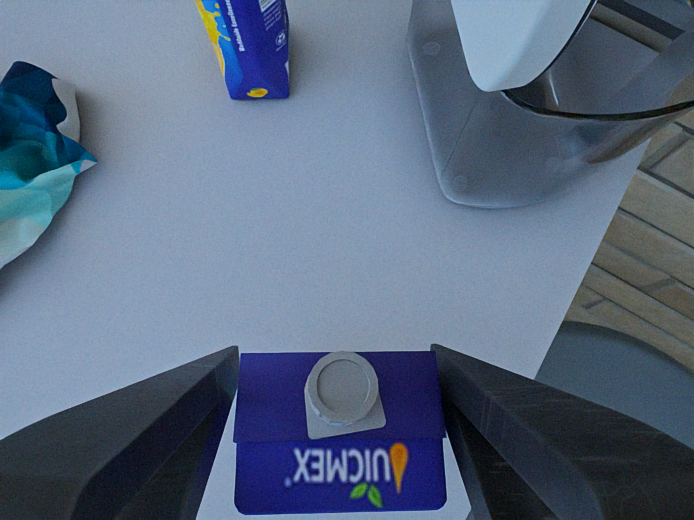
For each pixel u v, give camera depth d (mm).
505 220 305
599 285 669
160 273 289
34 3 326
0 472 71
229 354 134
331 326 286
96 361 276
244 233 296
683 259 526
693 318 614
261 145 309
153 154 305
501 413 96
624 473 71
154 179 301
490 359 285
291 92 318
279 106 316
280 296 288
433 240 300
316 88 320
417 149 313
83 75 315
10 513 67
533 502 107
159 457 93
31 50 318
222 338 282
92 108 310
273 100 317
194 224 296
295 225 298
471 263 298
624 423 86
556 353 432
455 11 189
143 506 106
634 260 577
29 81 293
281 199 302
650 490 68
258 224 298
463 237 301
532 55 146
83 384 273
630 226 526
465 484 119
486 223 304
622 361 433
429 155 312
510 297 294
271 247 295
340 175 307
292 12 332
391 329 287
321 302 289
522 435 88
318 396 114
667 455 75
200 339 281
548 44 142
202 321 283
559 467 76
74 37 321
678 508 67
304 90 319
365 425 119
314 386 115
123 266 289
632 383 428
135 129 308
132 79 316
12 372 273
